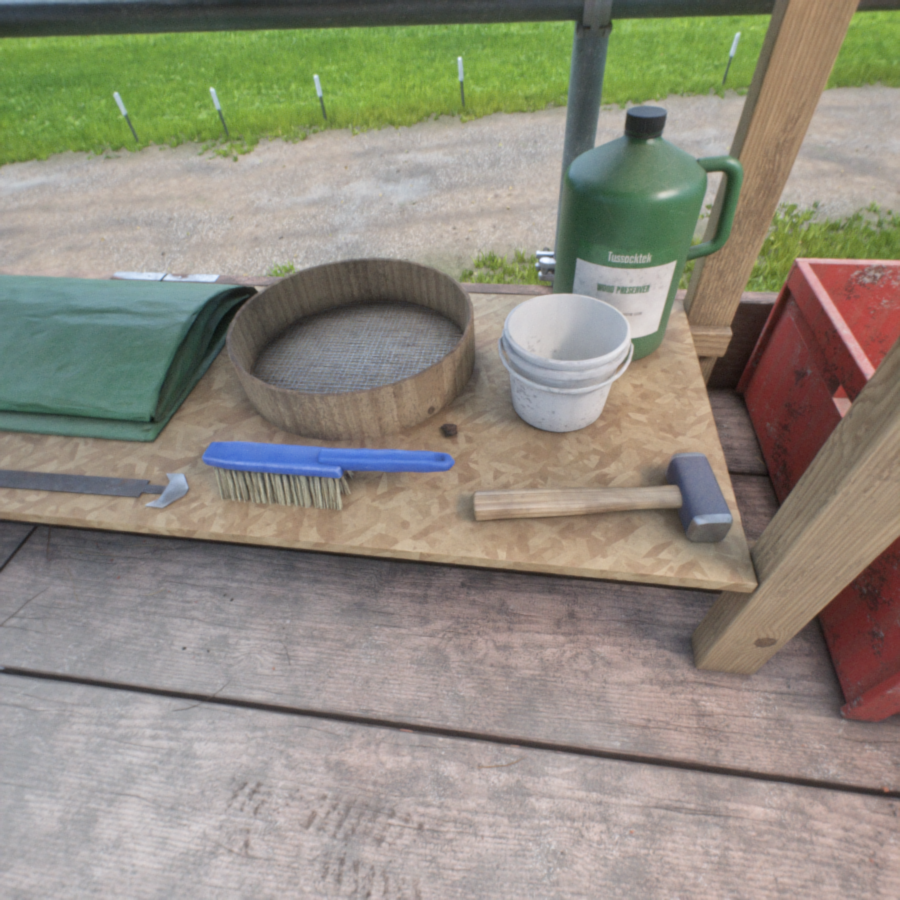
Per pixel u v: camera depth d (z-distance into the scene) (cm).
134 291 79.7
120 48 1770.2
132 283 83.9
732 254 74.0
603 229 60.7
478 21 66.1
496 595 74.8
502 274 624.3
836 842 54.2
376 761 61.1
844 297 82.5
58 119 1180.8
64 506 60.8
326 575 78.1
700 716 62.9
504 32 1667.1
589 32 65.9
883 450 35.6
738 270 75.5
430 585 76.3
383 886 53.4
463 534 55.8
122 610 75.7
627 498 54.8
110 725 65.1
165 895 53.7
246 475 58.2
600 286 65.7
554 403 61.1
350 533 56.5
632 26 1655.6
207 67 1495.8
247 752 62.4
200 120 1136.8
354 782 59.8
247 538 57.5
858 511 40.4
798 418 78.2
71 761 62.5
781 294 84.1
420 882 53.5
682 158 59.3
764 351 91.4
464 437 65.6
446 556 54.5
